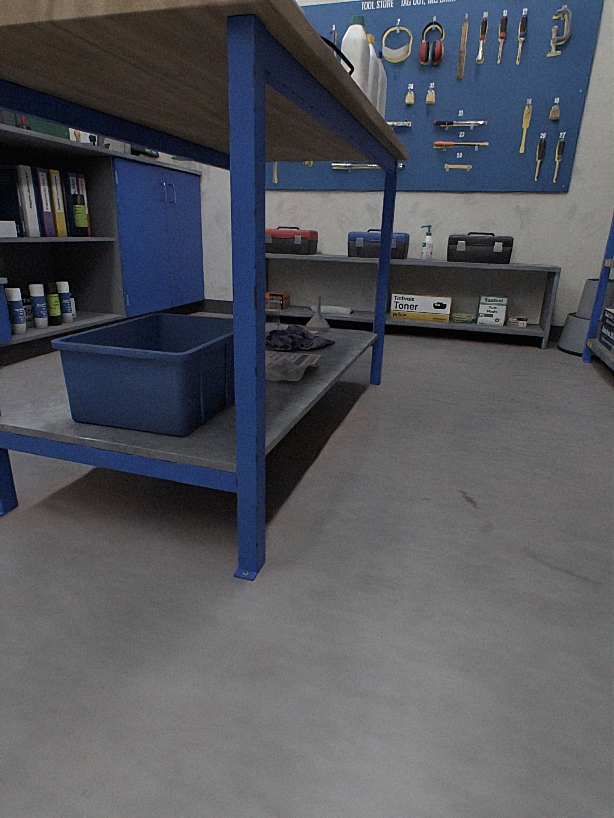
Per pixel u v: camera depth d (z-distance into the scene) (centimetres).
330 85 93.9
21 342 228.1
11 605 83.0
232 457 89.1
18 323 229.0
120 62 84.5
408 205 311.5
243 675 71.3
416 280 324.0
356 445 149.7
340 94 99.8
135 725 63.7
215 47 76.0
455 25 274.4
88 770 58.3
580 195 282.9
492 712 67.0
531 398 198.8
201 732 63.1
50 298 249.4
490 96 279.6
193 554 97.4
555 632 81.0
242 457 85.1
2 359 219.8
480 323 299.8
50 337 243.9
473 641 78.6
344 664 73.7
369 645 77.2
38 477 124.9
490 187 293.5
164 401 94.7
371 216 320.1
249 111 67.3
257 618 81.9
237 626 80.1
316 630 79.8
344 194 320.8
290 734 63.2
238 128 68.4
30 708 65.5
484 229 302.9
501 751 62.0
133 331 120.6
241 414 82.5
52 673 70.7
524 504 119.5
